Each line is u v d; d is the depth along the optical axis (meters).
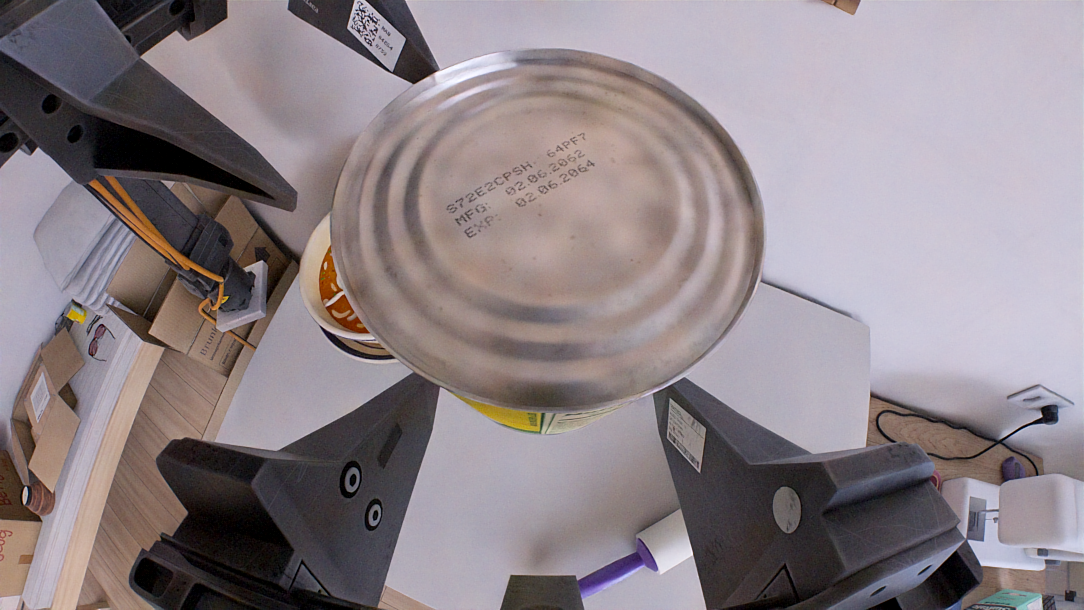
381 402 0.097
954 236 0.268
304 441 0.076
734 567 0.068
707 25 0.248
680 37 0.268
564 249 0.063
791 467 0.055
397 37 0.097
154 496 1.157
